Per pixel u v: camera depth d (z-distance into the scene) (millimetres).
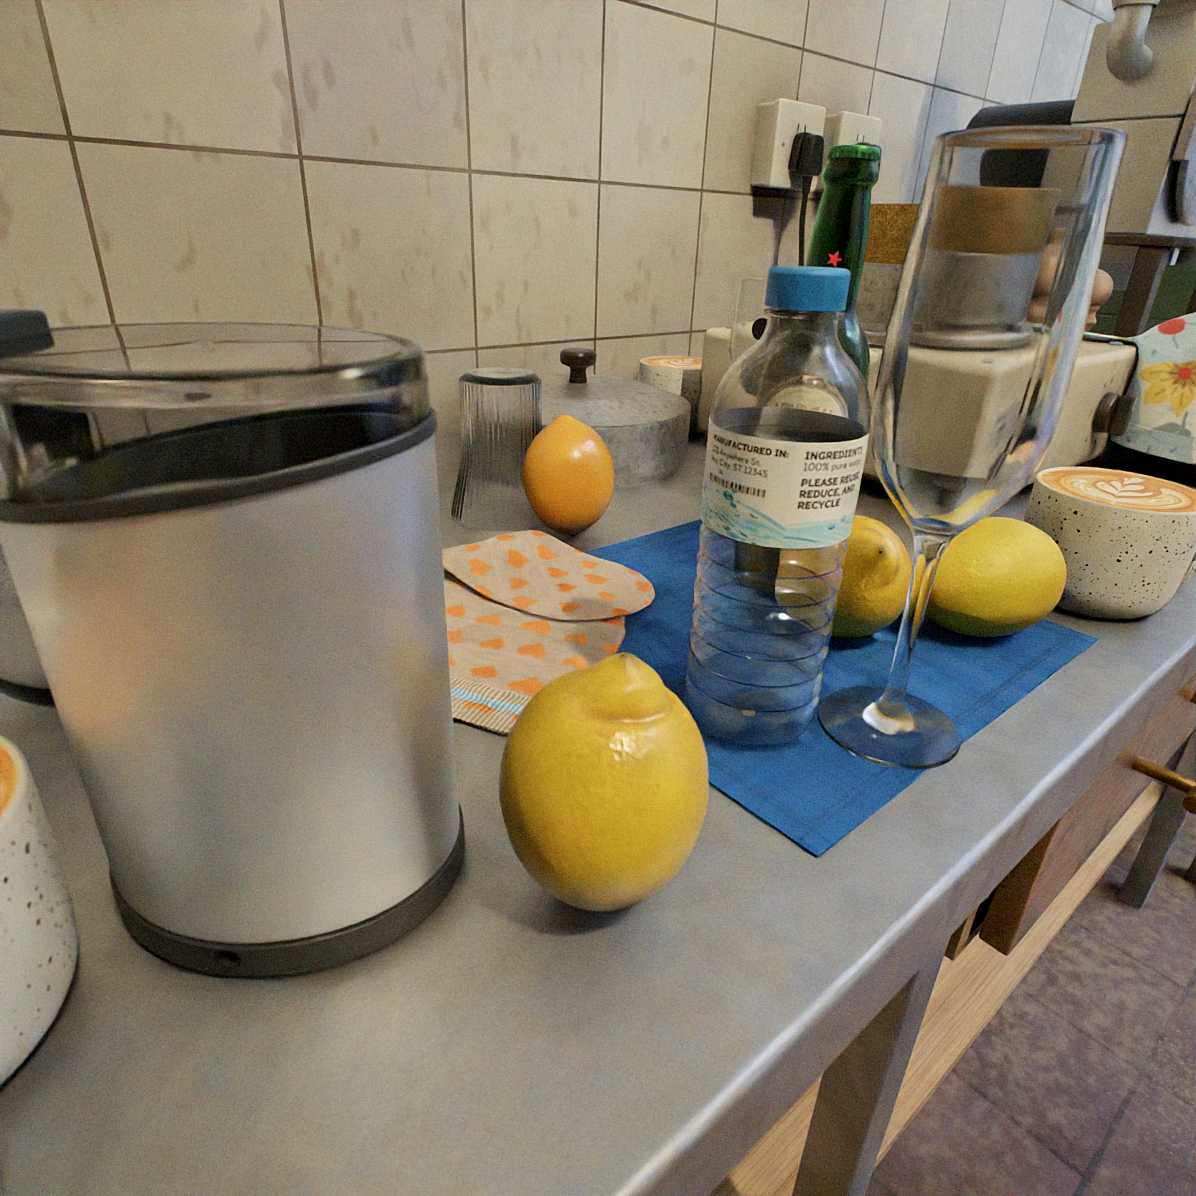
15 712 317
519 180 705
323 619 170
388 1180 167
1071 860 474
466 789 283
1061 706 346
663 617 409
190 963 207
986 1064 1039
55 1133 173
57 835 255
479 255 705
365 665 181
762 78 849
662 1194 175
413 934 224
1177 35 759
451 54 627
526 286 749
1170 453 653
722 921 232
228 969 206
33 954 176
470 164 670
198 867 192
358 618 176
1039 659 382
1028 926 456
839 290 243
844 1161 486
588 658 363
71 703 179
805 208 890
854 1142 474
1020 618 373
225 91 538
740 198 891
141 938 213
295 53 557
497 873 247
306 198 595
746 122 856
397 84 609
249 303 595
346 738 185
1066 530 414
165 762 177
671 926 230
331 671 176
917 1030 451
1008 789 293
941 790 291
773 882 247
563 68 694
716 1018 204
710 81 805
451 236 682
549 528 529
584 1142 175
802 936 228
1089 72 819
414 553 184
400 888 215
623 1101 183
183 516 151
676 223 843
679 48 766
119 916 227
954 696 349
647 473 621
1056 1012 1113
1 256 492
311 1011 202
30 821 177
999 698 348
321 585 167
